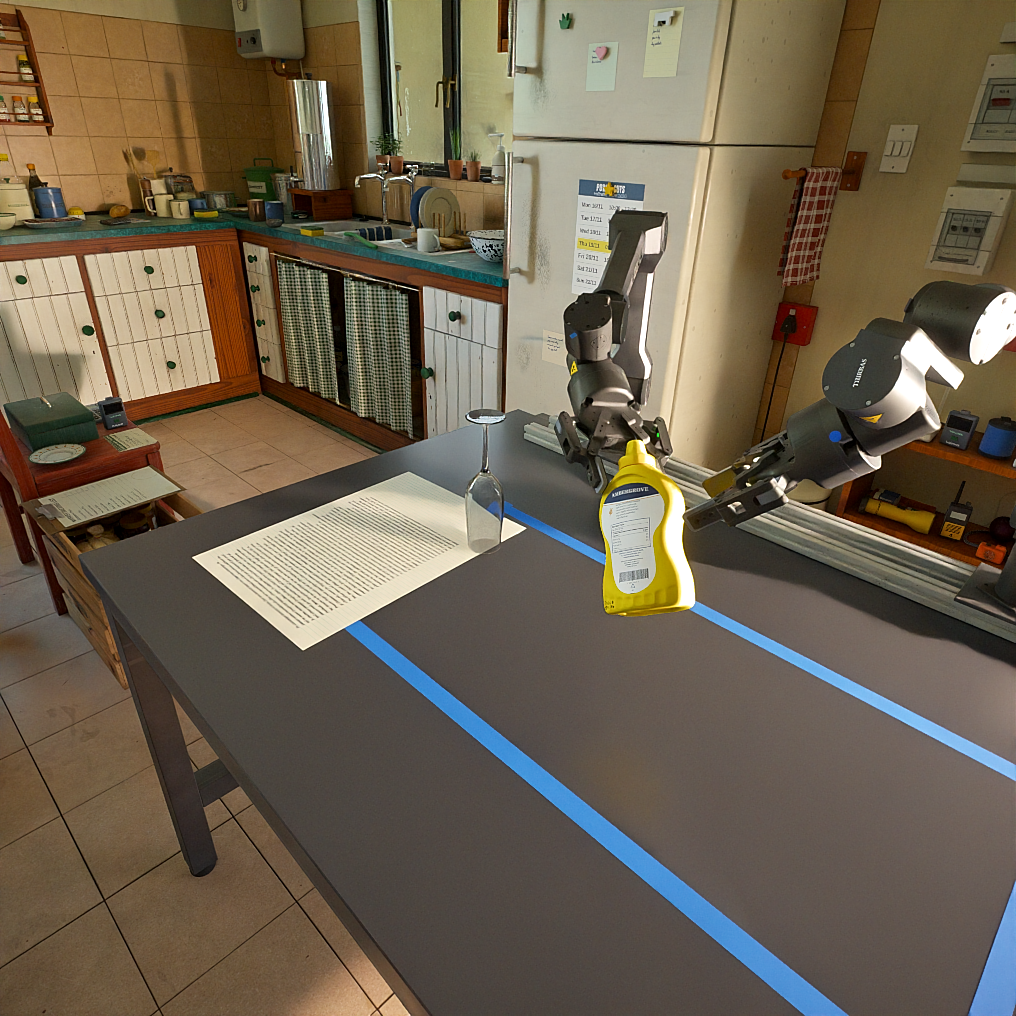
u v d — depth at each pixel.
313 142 3.293
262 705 0.763
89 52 3.186
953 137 1.764
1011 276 1.773
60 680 1.820
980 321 0.509
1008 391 1.858
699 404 2.017
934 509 2.042
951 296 0.528
